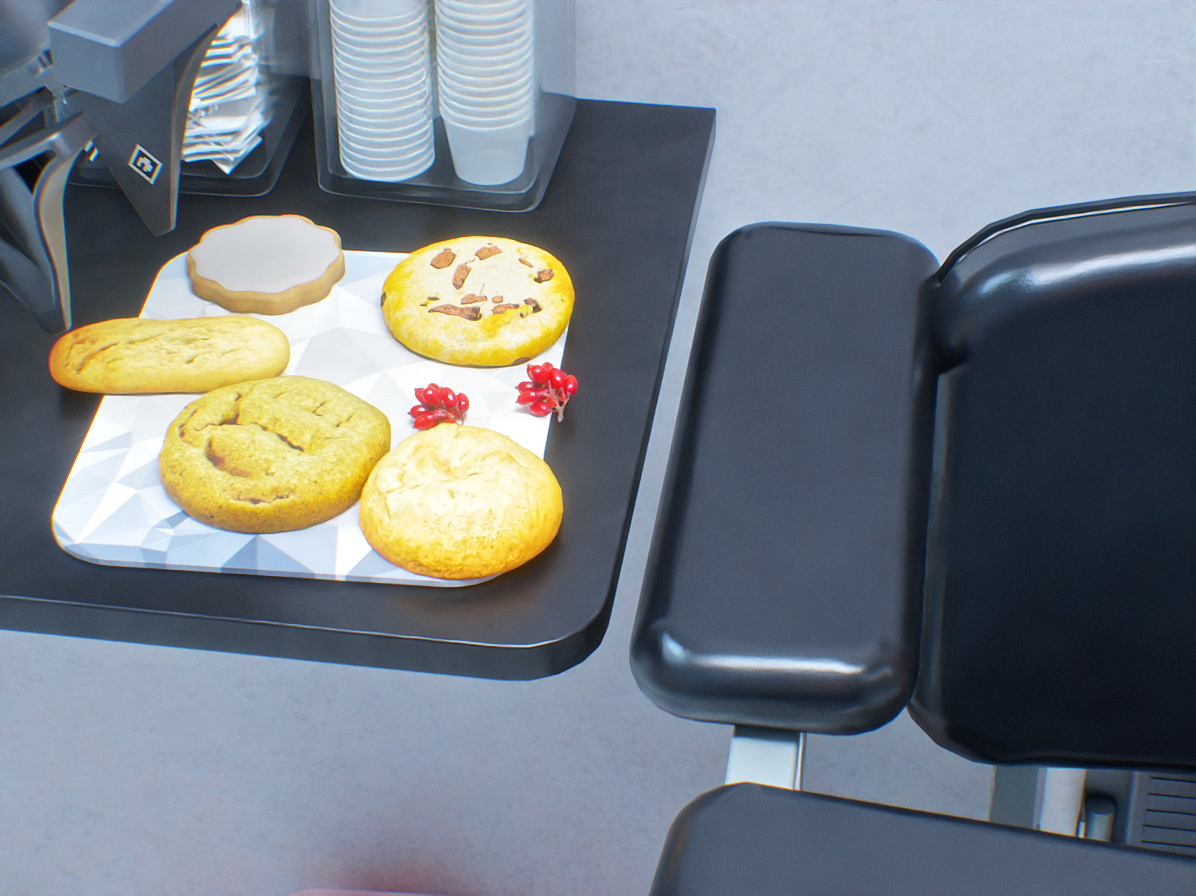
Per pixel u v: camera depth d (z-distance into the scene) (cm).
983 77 120.9
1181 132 121.0
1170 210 111.1
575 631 92.4
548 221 115.2
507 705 150.3
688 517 100.0
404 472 95.3
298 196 116.9
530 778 153.7
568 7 121.9
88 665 153.5
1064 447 112.5
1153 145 121.7
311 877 162.0
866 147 124.1
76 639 152.4
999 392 111.2
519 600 93.7
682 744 150.1
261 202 116.5
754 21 120.9
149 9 87.6
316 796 157.5
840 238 116.6
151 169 103.7
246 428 98.1
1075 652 117.4
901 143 123.7
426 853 159.1
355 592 94.1
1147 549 114.9
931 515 115.0
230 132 116.1
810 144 124.4
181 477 96.5
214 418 98.7
